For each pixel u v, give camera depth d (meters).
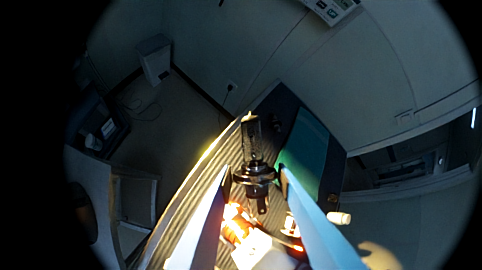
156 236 0.140
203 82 0.950
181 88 0.998
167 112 0.869
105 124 0.349
